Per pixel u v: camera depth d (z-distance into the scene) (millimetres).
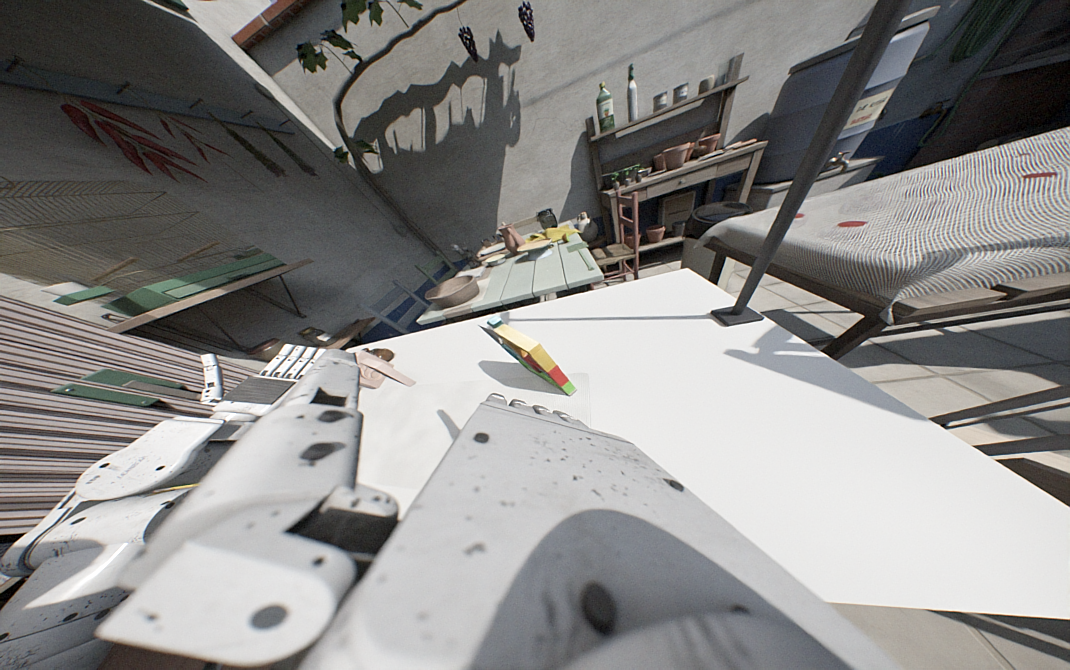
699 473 242
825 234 387
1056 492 374
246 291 886
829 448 227
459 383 487
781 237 270
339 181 1451
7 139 570
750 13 1119
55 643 197
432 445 375
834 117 183
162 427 288
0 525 430
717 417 281
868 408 243
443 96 1326
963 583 152
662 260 2064
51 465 482
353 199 1508
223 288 648
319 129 1431
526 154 1567
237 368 755
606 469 64
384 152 1536
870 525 182
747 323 387
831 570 171
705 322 418
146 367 624
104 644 212
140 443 274
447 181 1690
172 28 932
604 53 1210
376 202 1697
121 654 823
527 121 1426
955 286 283
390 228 1747
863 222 386
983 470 187
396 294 1173
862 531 181
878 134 1528
